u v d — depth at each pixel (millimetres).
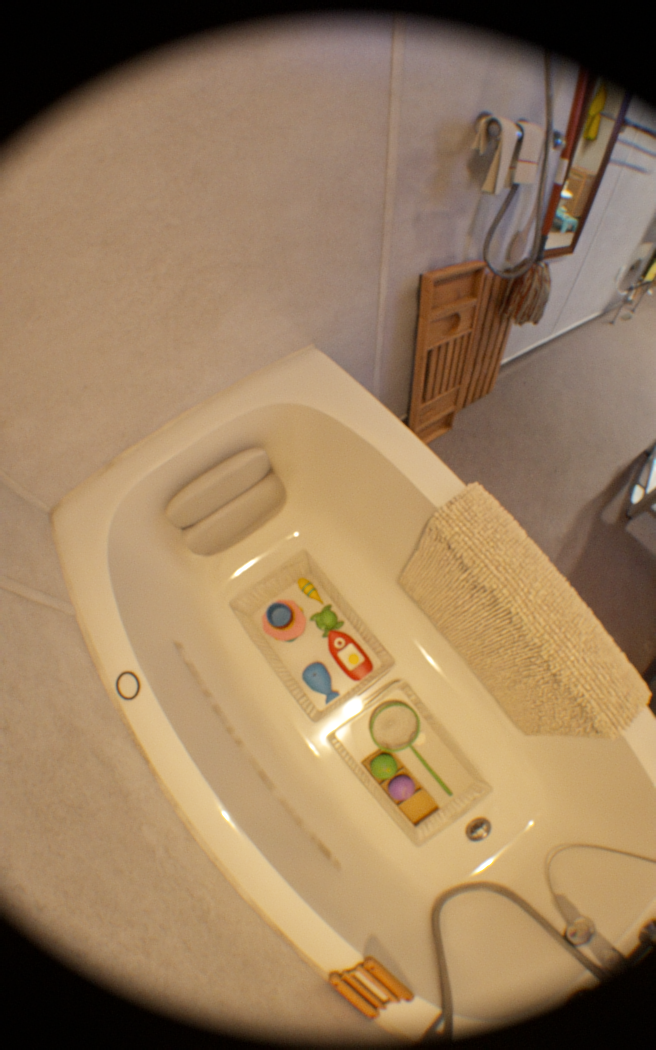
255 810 482
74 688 401
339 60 260
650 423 1459
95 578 560
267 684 864
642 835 419
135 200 317
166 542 782
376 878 575
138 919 198
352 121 365
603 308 1721
